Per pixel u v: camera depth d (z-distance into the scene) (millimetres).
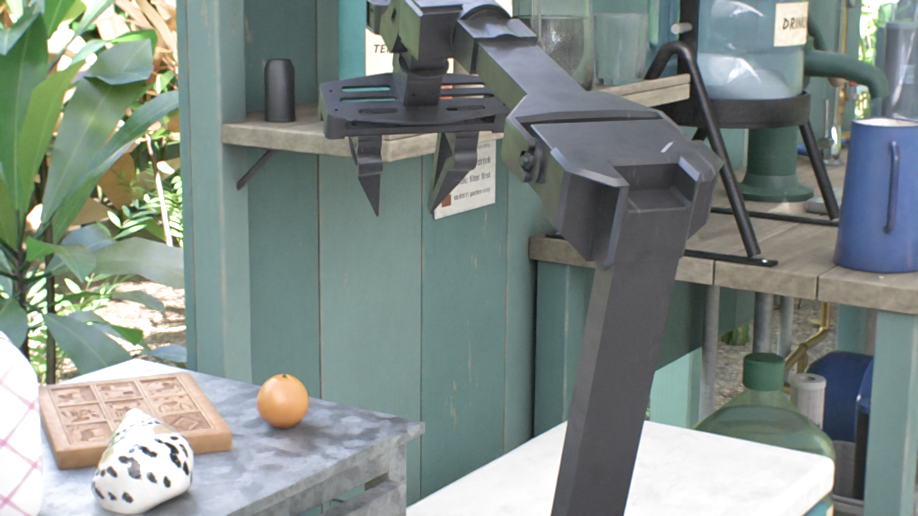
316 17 1800
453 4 1030
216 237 1641
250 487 1283
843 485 2808
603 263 834
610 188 818
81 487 1279
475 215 2156
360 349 1957
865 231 2068
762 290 2098
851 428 2893
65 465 1319
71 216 3667
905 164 2045
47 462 1338
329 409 1491
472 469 2236
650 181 838
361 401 1974
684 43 2118
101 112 3333
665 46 2128
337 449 1378
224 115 1615
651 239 829
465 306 2163
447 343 2135
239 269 1667
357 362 1955
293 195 1802
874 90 2514
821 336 3279
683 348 2841
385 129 1179
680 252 841
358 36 1545
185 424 1394
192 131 1633
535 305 2337
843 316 3549
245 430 1427
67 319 3258
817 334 3279
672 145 851
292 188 1799
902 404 2028
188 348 1698
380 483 1427
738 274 2113
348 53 1555
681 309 2810
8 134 3133
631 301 847
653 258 836
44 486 1281
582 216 831
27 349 3381
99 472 1231
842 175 2884
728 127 2166
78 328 3242
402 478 1463
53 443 1337
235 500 1254
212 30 1593
